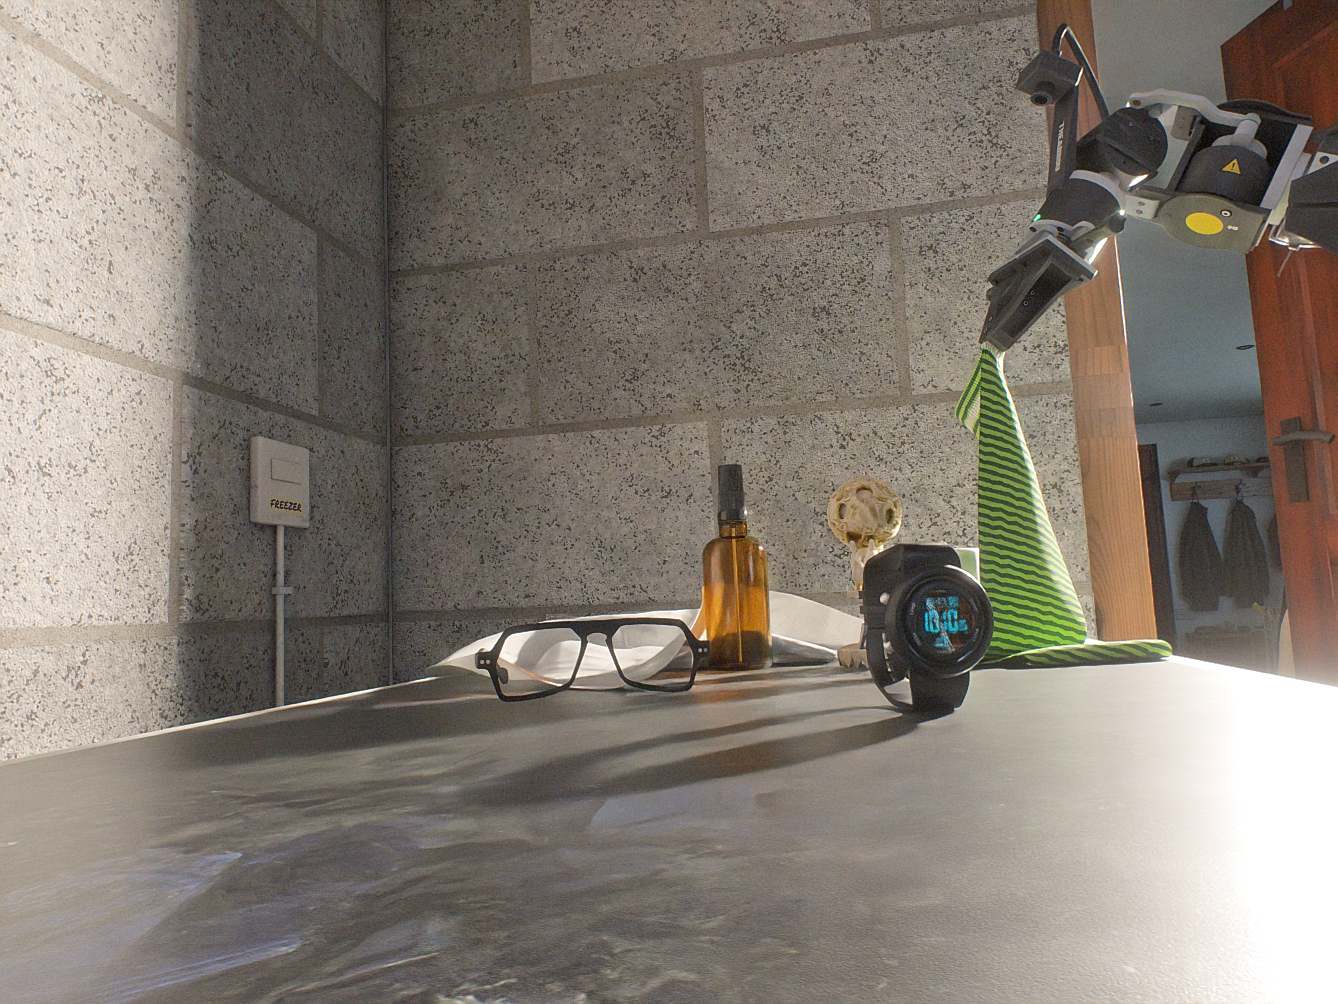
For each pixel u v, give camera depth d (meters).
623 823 0.224
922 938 0.141
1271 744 0.291
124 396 0.763
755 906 0.159
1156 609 7.629
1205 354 5.450
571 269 1.163
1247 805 0.214
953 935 0.142
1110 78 2.421
